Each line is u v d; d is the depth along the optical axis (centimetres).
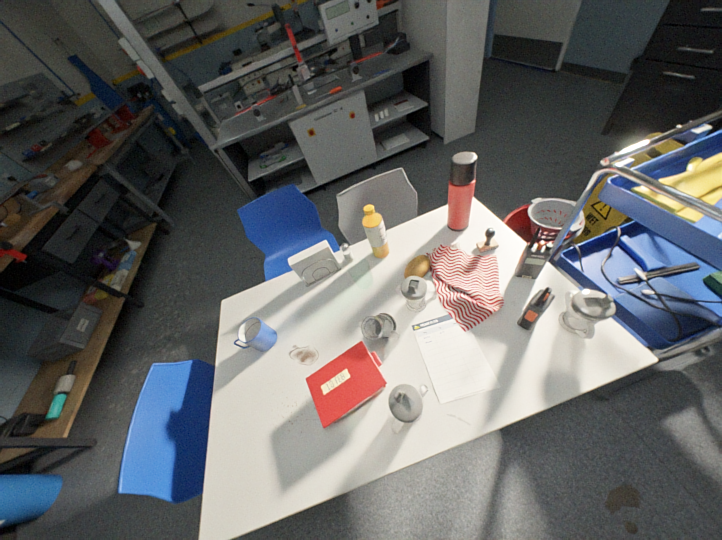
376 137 278.7
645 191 64.2
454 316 67.4
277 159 228.4
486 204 188.6
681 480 85.8
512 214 126.4
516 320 62.8
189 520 116.4
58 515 133.0
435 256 75.2
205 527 53.7
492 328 63.2
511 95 279.4
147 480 63.0
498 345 60.4
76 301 221.8
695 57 139.2
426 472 104.8
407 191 115.7
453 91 218.1
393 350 66.4
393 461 52.2
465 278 72.7
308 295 85.7
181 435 76.8
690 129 61.3
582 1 237.9
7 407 160.2
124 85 408.2
